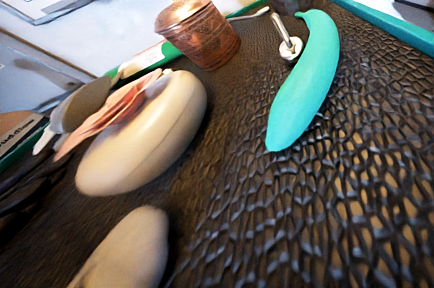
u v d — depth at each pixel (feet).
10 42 0.944
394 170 0.231
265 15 1.034
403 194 0.210
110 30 1.115
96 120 0.306
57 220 0.387
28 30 0.976
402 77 0.339
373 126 0.287
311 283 0.183
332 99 0.362
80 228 0.347
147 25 1.175
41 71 1.051
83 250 0.308
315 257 0.197
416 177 0.217
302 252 0.204
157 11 1.151
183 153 0.402
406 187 0.214
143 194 0.354
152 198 0.339
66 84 1.187
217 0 1.247
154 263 0.215
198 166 0.357
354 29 0.541
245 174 0.305
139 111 0.357
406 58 0.373
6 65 0.976
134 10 1.102
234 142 0.370
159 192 0.343
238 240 0.236
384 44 0.434
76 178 0.278
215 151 0.371
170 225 0.285
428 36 0.354
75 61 1.140
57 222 0.382
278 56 0.589
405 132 0.262
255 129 0.377
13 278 0.317
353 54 0.449
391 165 0.237
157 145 0.315
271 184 0.276
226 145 0.372
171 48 0.921
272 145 0.293
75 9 0.998
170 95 0.378
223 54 0.694
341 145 0.282
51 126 0.601
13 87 1.045
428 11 3.704
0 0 0.855
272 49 0.647
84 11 1.017
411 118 0.274
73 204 0.407
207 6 0.654
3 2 0.862
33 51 1.010
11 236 0.402
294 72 0.361
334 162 0.266
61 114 0.608
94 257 0.208
